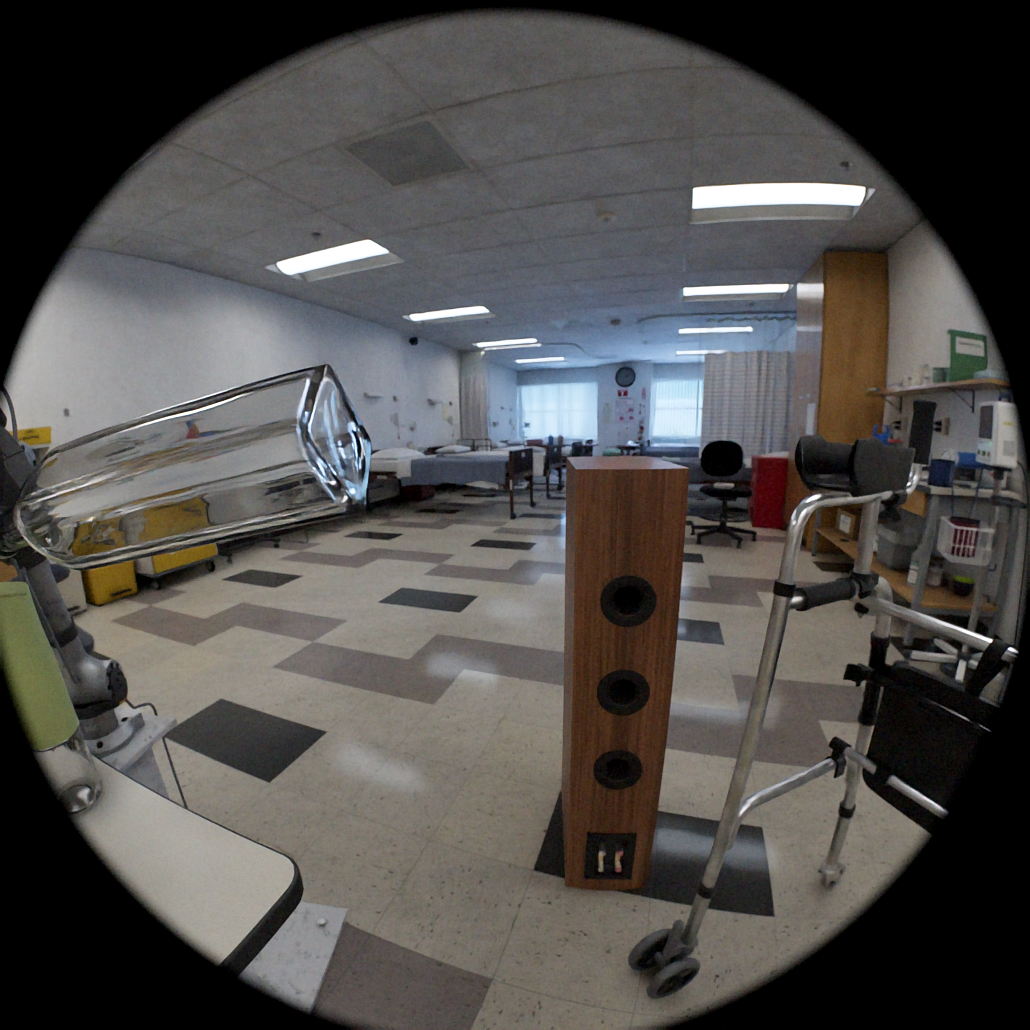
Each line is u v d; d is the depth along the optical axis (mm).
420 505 6856
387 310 5757
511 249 3825
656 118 1980
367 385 6360
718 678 2014
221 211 2730
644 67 1597
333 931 927
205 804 1300
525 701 1892
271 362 4730
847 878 981
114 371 3196
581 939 928
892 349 3360
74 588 2724
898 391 2844
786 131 1927
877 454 597
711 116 1912
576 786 993
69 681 568
